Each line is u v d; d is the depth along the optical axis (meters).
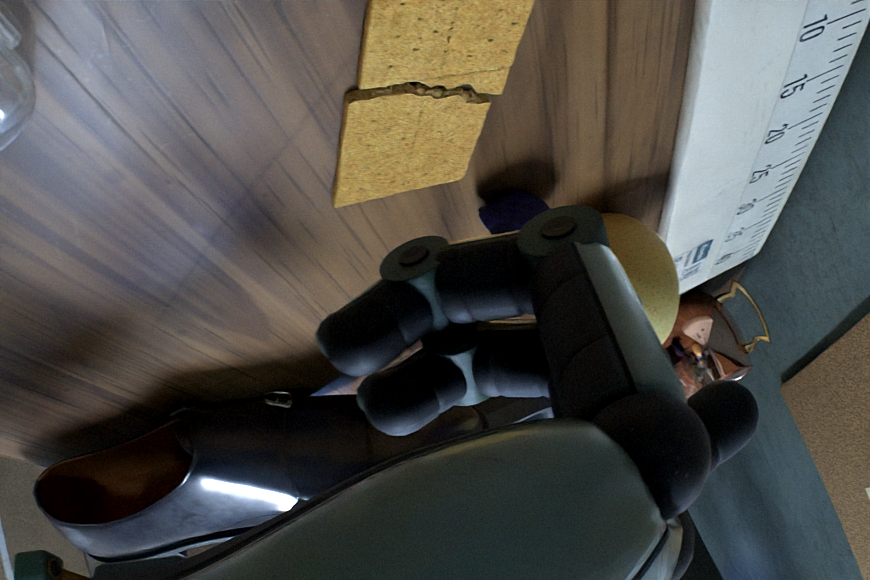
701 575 0.918
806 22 0.271
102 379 0.343
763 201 0.464
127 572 0.062
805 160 0.428
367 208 0.303
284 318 0.365
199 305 0.318
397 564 0.054
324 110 0.236
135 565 0.063
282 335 0.382
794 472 0.740
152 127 0.208
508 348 0.112
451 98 0.249
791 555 0.847
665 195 0.413
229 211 0.265
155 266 0.276
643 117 0.322
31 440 0.374
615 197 0.391
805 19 0.269
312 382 0.464
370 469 0.064
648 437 0.066
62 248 0.239
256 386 0.433
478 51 0.231
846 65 0.325
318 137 0.248
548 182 0.345
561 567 0.057
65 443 0.398
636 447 0.066
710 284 0.657
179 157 0.226
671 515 0.068
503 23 0.222
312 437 0.418
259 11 0.186
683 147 0.346
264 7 0.186
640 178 0.381
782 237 0.563
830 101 0.358
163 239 0.263
